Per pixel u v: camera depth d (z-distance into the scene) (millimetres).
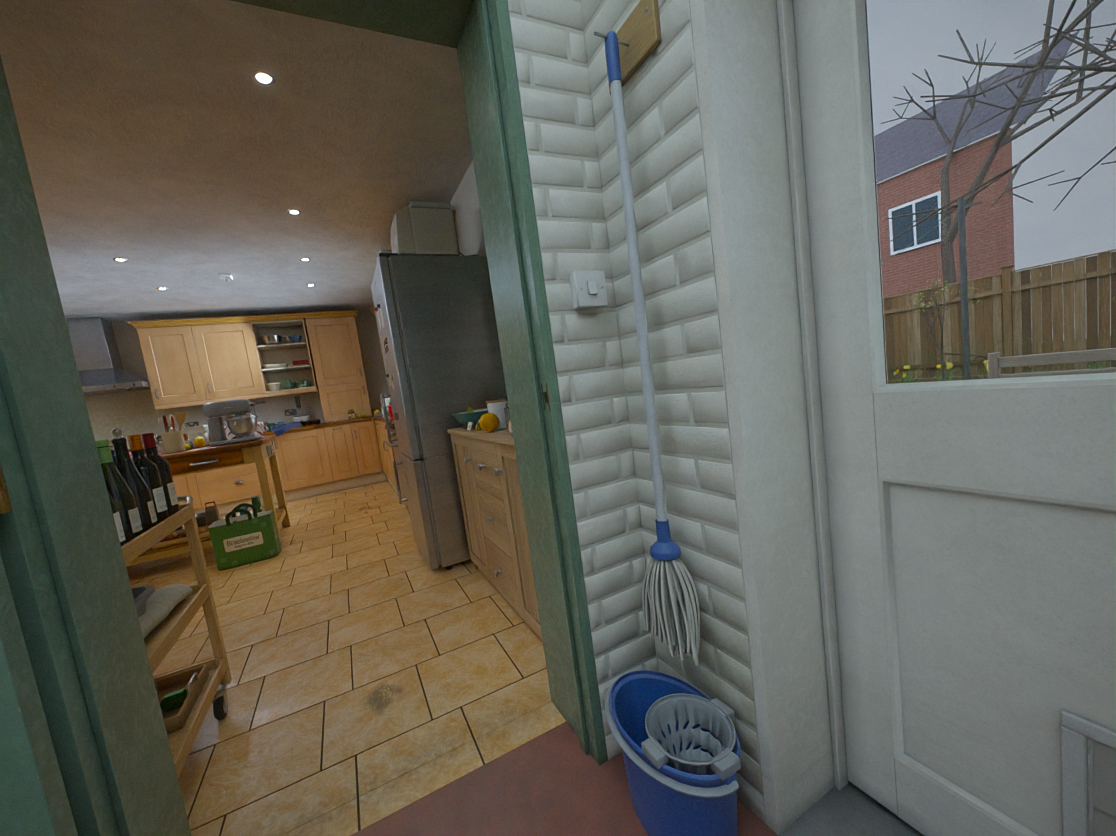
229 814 1133
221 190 2541
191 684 1443
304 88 1841
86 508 816
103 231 2833
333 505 4728
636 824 967
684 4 770
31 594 653
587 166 1048
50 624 673
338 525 3866
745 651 896
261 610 2337
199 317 5292
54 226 2685
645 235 956
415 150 2409
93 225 2739
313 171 2476
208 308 4969
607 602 1115
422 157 2488
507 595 1915
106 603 823
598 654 1112
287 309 5513
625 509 1134
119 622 853
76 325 4626
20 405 678
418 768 1194
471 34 1080
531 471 1205
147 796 840
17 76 1589
